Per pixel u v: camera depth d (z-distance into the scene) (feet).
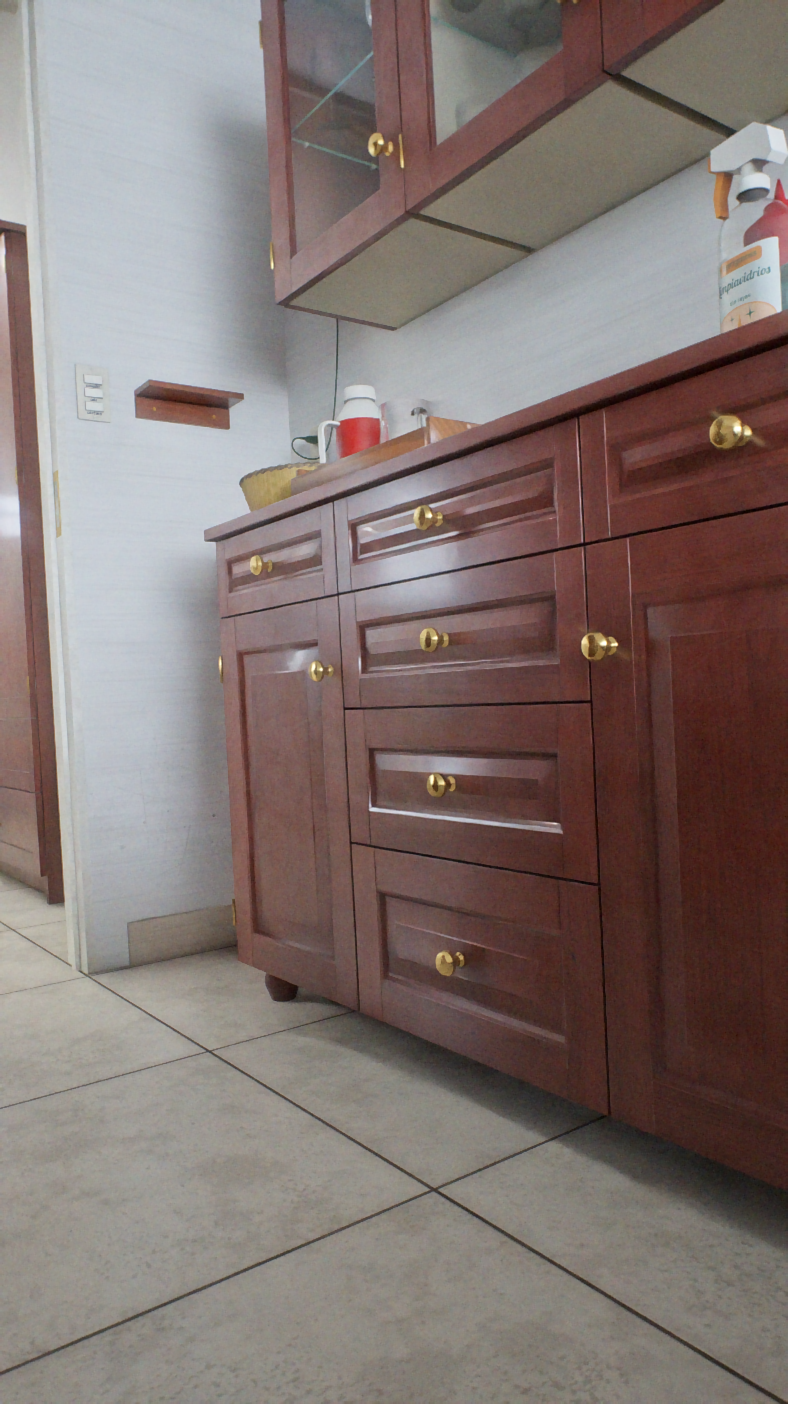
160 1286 3.022
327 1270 3.065
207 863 7.155
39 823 8.999
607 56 3.779
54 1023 5.616
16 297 8.920
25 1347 2.759
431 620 4.241
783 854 2.907
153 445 6.948
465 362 5.891
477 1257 3.095
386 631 4.505
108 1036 5.350
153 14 6.978
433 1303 2.872
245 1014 5.612
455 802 4.162
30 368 8.988
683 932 3.218
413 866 4.401
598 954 3.523
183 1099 4.449
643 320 4.808
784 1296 2.817
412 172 4.787
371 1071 4.671
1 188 10.919
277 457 7.533
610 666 3.405
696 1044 3.199
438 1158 3.766
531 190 4.689
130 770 6.824
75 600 6.605
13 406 8.902
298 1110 4.270
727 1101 3.116
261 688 5.471
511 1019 3.954
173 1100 4.443
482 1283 2.957
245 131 7.400
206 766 7.159
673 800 3.228
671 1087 3.287
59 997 6.119
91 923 6.642
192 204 7.141
